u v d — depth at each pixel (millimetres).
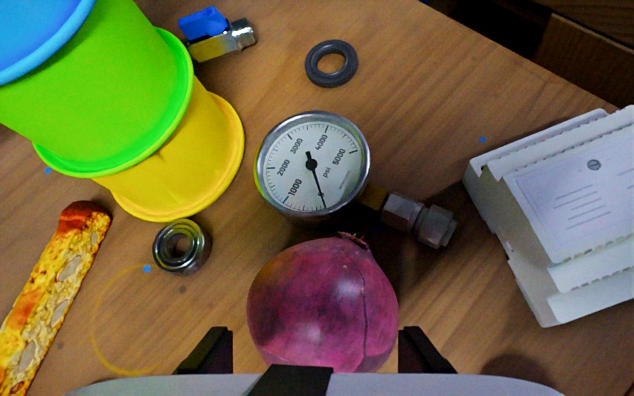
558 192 186
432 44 292
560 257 176
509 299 226
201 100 243
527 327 220
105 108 186
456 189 253
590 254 183
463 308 229
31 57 150
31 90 162
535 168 191
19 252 293
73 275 266
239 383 77
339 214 234
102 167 216
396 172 263
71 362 258
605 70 289
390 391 73
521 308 224
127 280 270
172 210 275
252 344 242
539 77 269
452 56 285
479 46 284
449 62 284
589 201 182
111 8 173
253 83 307
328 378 76
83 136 192
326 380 75
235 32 302
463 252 239
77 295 273
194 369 112
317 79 290
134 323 260
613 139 189
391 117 277
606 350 210
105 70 176
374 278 187
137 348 254
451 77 280
